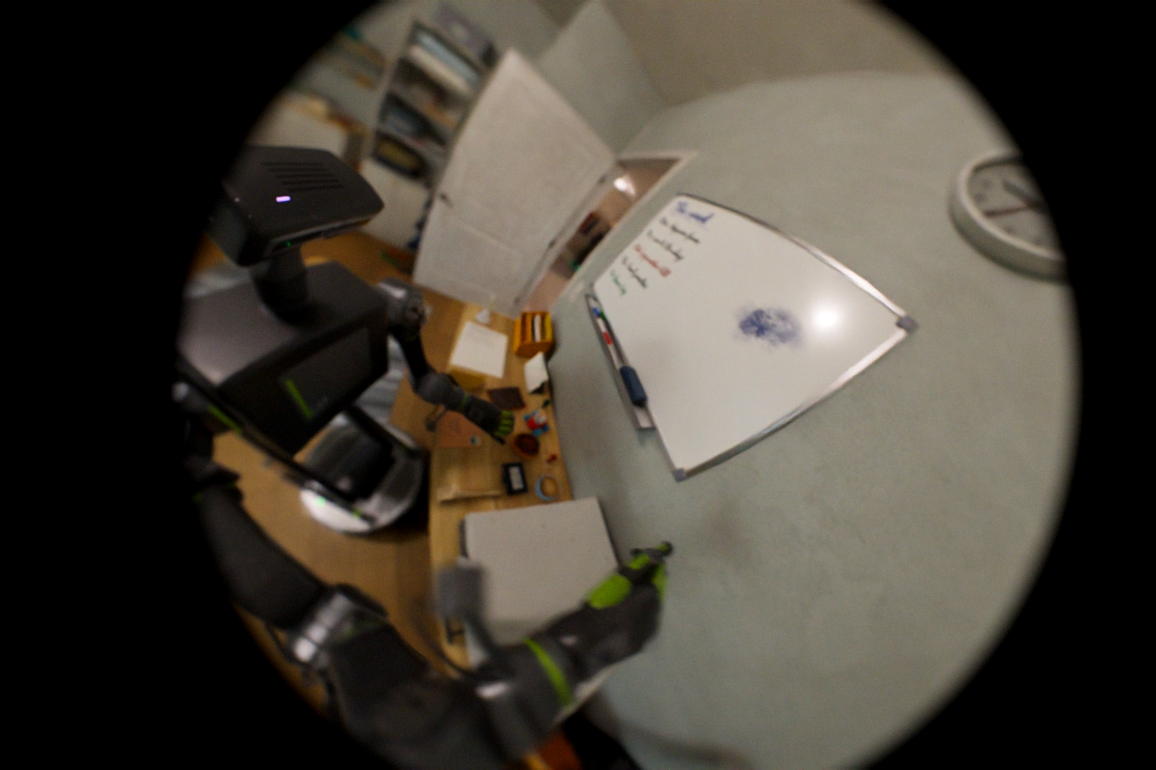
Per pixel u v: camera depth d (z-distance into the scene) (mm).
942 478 133
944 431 144
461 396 402
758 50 312
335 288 166
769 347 371
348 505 355
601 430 665
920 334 184
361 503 420
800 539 258
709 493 400
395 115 571
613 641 94
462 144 761
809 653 164
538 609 252
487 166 946
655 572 159
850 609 160
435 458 419
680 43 449
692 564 373
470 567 67
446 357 1304
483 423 439
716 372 441
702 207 554
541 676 59
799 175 351
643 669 336
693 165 642
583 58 607
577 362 843
